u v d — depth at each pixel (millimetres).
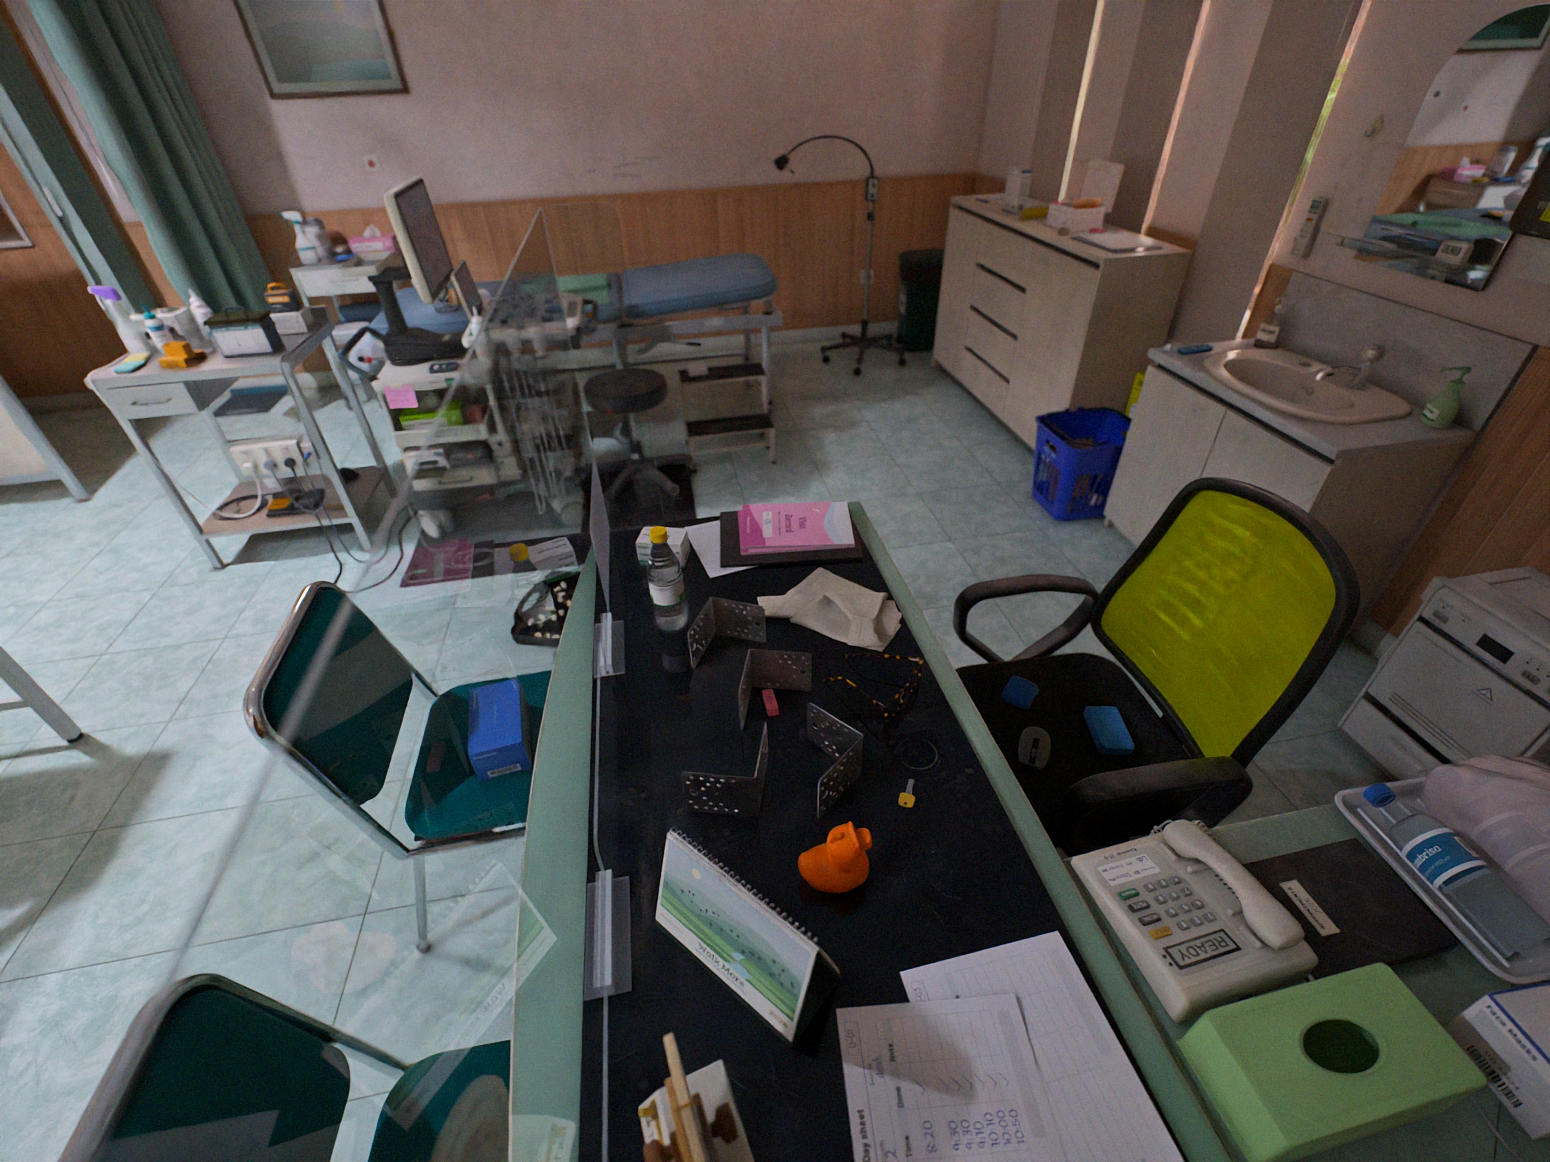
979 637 2410
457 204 4024
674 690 1219
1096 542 2850
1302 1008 737
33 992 1556
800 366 4544
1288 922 807
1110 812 1356
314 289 3762
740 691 1098
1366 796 998
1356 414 1972
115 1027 1494
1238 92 2511
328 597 1381
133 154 3172
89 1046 1467
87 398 4258
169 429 4007
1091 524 2958
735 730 1143
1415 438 1882
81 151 3578
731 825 1002
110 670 2393
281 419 4079
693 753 1108
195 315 2589
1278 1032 719
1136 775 1183
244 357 2492
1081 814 1174
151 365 2450
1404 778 1843
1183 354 2426
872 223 4121
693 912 829
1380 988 750
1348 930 865
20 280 3851
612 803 1037
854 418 3877
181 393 2438
